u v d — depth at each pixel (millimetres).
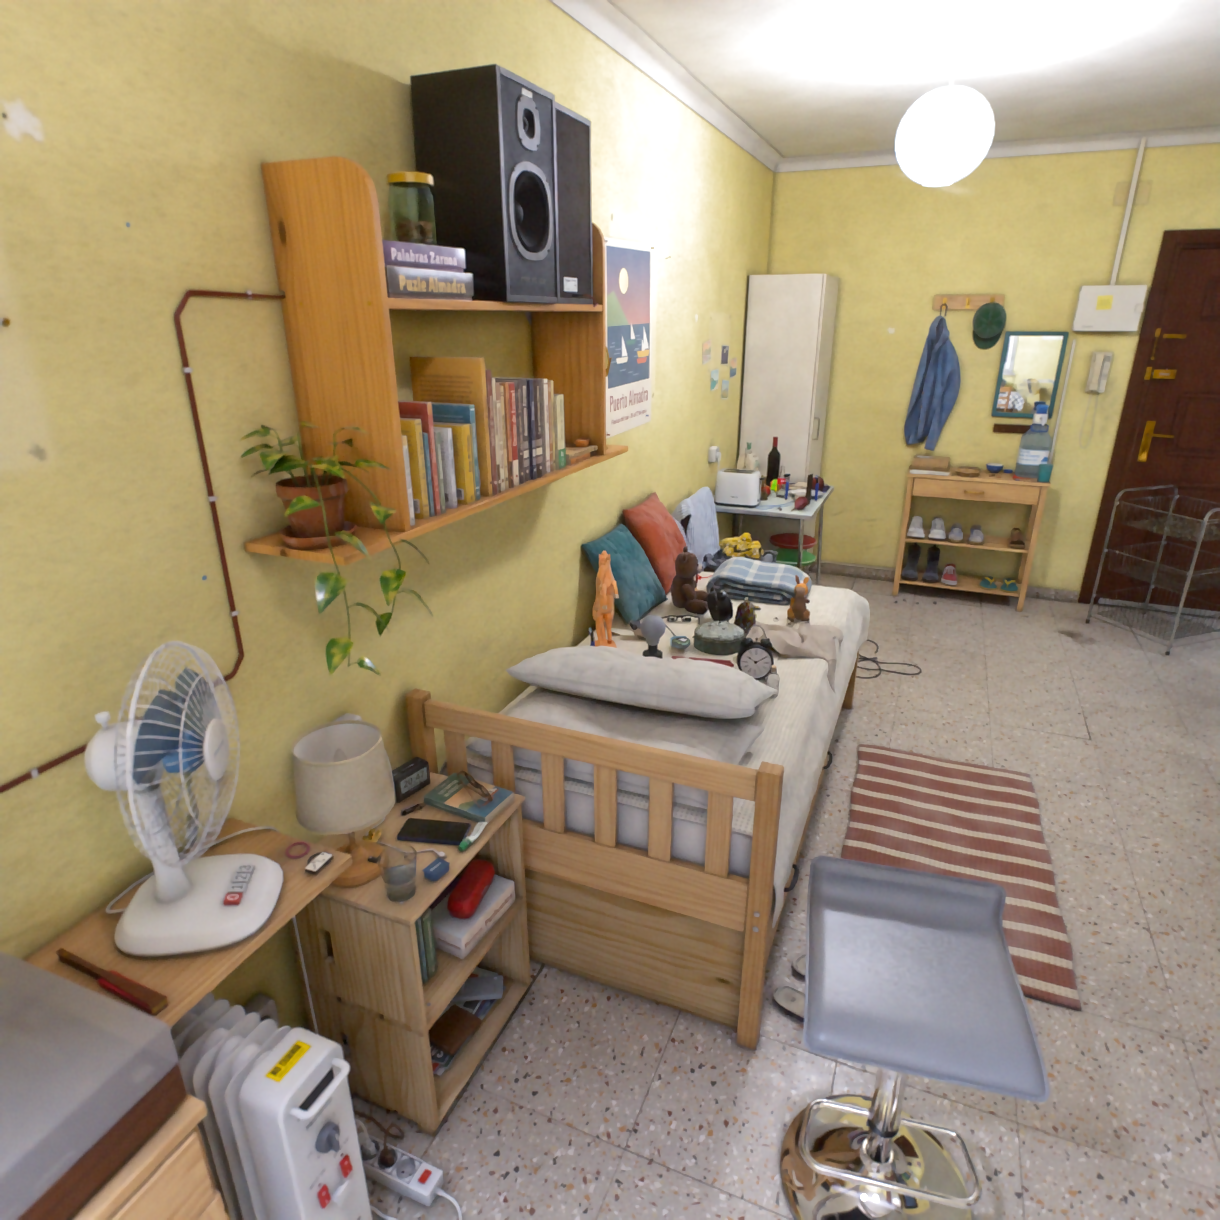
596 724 2051
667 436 3618
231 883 1277
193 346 1307
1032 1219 1558
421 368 1785
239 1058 1236
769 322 4554
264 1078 1175
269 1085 1165
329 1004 1698
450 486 1698
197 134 1261
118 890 1321
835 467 5217
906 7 2396
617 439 3067
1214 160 3972
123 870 1324
